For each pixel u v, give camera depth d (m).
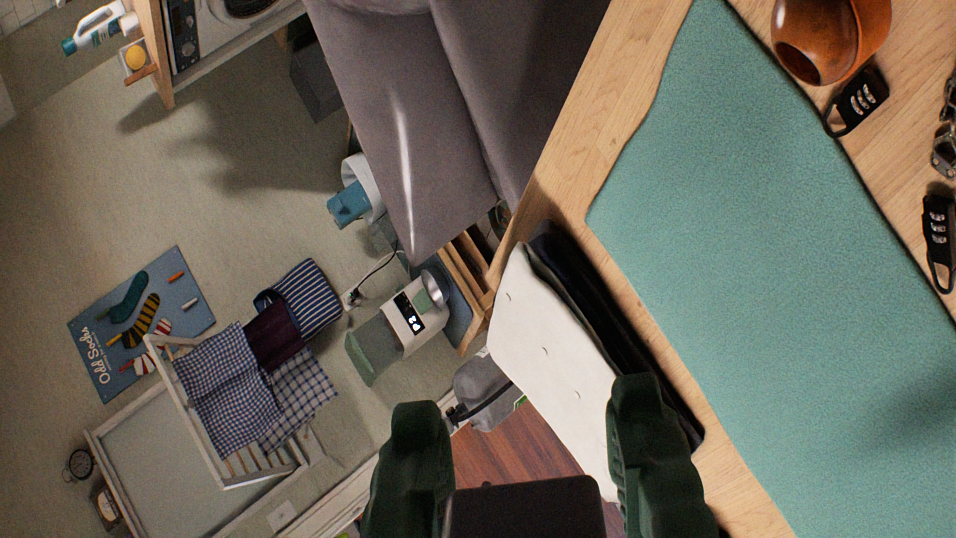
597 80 0.963
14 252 3.408
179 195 3.674
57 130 3.647
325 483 3.383
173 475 3.243
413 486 0.244
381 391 3.570
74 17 3.460
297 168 3.844
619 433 0.254
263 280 3.626
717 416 1.033
